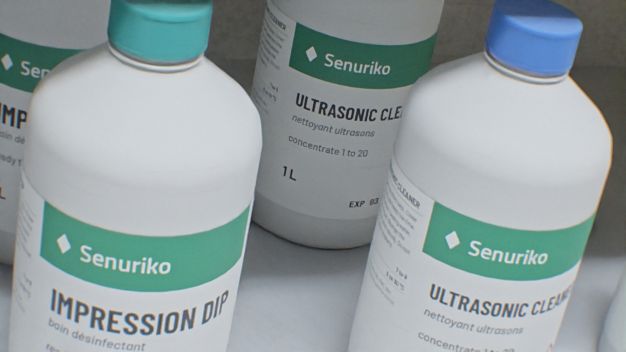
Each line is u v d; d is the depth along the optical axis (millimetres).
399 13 689
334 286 725
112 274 511
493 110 555
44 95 514
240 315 687
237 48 972
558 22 559
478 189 553
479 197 555
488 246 563
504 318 581
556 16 564
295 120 720
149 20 492
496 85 561
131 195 495
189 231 509
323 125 715
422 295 585
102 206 498
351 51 694
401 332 598
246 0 955
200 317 536
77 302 520
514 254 564
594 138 566
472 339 585
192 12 497
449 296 578
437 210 567
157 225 502
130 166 491
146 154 492
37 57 626
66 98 506
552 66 556
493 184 550
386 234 598
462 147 552
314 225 744
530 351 599
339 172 728
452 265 572
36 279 529
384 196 604
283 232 751
